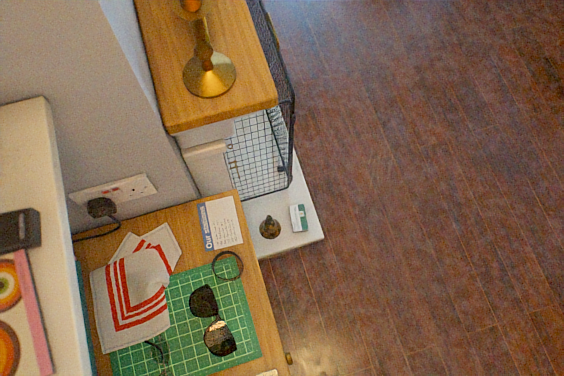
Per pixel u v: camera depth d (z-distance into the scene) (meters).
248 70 0.828
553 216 1.921
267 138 1.988
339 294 1.803
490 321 1.774
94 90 0.637
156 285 0.986
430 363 1.719
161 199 1.031
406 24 2.252
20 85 0.586
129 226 1.059
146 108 0.710
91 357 0.949
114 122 0.718
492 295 1.807
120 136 0.757
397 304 1.792
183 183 0.990
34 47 0.538
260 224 1.850
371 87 2.127
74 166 0.798
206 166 1.064
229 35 0.854
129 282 1.005
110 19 0.556
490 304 1.796
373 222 1.905
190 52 0.840
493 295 1.808
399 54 2.191
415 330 1.759
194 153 0.977
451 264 1.848
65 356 0.500
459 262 1.851
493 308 1.790
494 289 1.816
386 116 2.076
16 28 0.507
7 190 0.564
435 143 2.032
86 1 0.503
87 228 1.053
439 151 2.019
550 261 1.856
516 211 1.927
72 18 0.517
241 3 0.879
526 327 1.767
